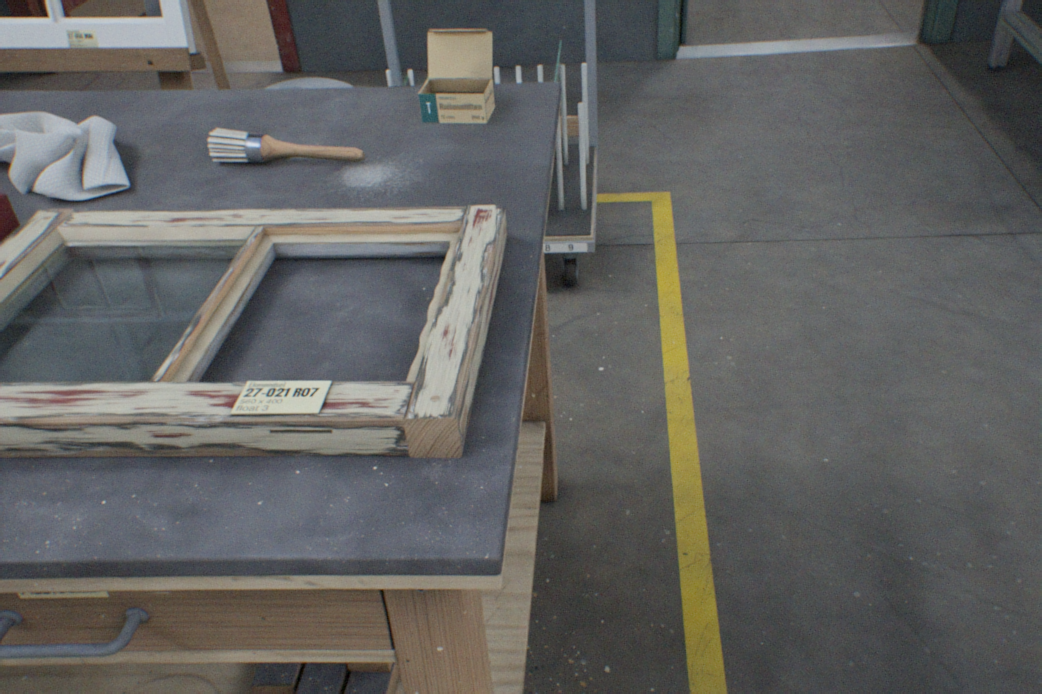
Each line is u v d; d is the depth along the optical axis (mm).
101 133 1377
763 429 2149
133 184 1341
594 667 1665
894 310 2506
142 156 1421
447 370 864
